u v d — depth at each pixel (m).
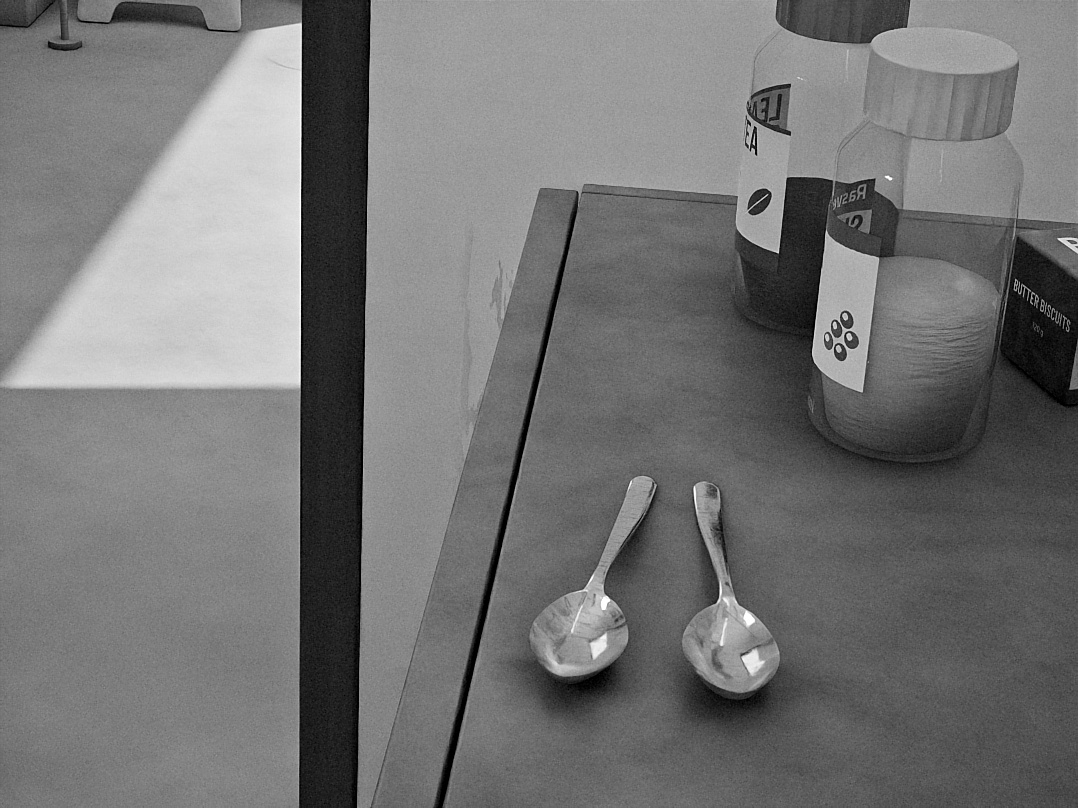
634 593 0.716
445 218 1.378
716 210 1.011
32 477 2.624
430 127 1.354
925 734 0.654
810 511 0.769
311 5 1.324
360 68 1.338
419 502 1.466
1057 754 0.648
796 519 0.763
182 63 3.972
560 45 1.324
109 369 2.884
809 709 0.663
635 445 0.806
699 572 0.729
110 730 2.187
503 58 1.331
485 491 0.776
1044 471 0.803
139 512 2.564
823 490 0.783
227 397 2.830
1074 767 0.643
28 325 2.988
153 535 2.520
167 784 2.115
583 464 0.791
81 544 2.495
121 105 3.764
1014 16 1.291
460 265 1.391
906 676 0.681
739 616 0.689
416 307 1.406
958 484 0.791
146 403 2.805
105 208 3.362
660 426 0.820
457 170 1.364
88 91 3.818
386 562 1.488
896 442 0.803
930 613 0.714
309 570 1.491
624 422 0.821
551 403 0.832
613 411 0.829
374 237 1.388
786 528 0.758
